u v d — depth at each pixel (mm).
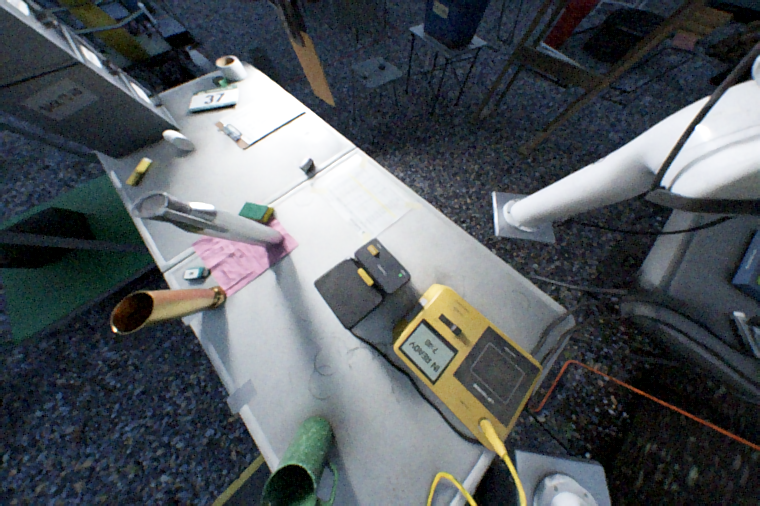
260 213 417
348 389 315
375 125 1592
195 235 424
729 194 148
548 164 1421
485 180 1369
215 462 796
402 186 475
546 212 341
